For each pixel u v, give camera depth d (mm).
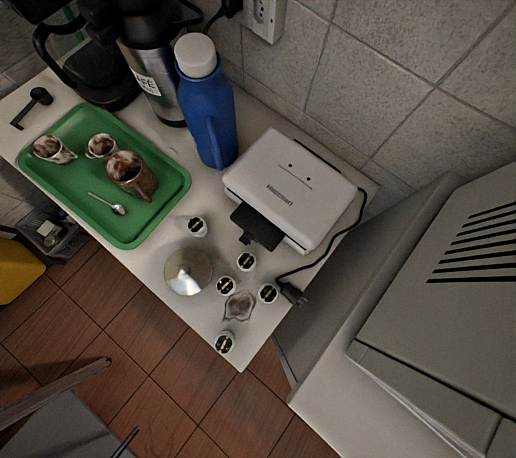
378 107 446
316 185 485
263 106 648
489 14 286
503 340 181
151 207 573
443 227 361
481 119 361
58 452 896
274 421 1127
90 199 575
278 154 500
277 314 524
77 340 1195
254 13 433
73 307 1230
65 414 921
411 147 466
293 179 487
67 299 1239
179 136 623
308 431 1120
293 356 487
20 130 616
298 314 698
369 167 583
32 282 1155
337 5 367
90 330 1206
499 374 169
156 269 542
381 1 332
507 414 156
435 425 206
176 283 468
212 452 1096
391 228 512
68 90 649
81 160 599
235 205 581
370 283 398
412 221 427
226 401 1142
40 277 1263
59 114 631
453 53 326
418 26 327
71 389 949
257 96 654
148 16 393
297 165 494
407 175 525
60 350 1184
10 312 1222
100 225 540
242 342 509
